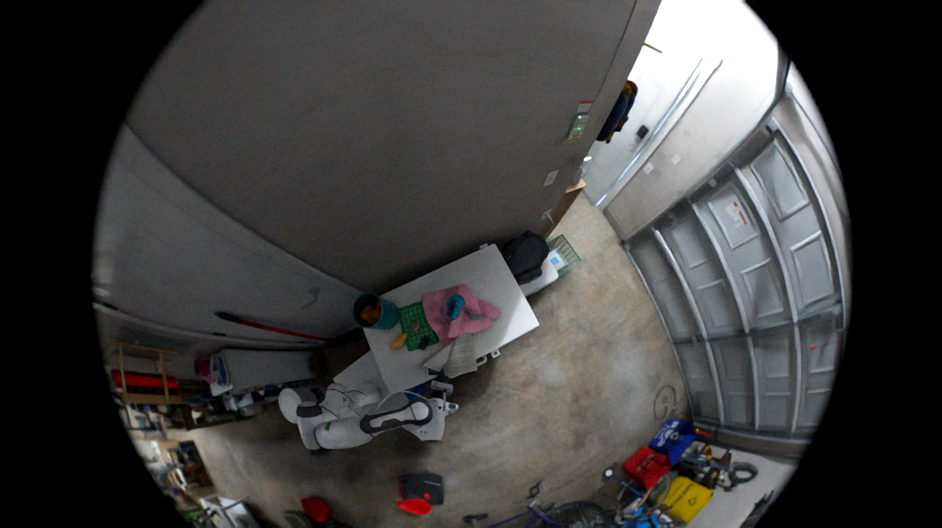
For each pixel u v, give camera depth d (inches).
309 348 67.36
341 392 32.50
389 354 41.16
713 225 41.63
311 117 12.13
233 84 5.19
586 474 56.16
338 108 12.90
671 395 64.53
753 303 30.47
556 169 38.29
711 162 34.14
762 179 19.09
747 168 22.79
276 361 48.67
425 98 16.14
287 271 26.95
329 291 39.71
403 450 60.98
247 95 6.78
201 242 12.25
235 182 11.53
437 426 26.73
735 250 35.44
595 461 58.00
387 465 58.29
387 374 39.83
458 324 40.44
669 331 73.82
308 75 8.91
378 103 14.48
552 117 24.61
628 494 49.04
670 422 57.40
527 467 59.06
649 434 59.48
